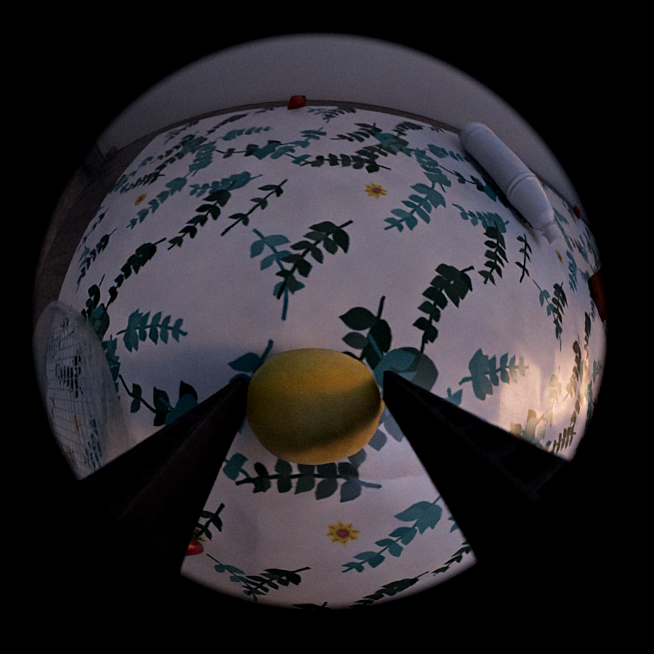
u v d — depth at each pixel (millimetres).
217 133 255
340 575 101
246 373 153
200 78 200
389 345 158
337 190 202
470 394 146
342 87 254
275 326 162
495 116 198
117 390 147
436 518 116
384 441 139
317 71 222
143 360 156
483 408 142
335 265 177
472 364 153
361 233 186
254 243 184
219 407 78
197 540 109
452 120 262
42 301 182
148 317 167
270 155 224
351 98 277
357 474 132
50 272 200
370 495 127
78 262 194
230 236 187
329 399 93
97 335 162
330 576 101
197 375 153
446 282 173
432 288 171
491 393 145
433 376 151
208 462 60
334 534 117
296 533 117
